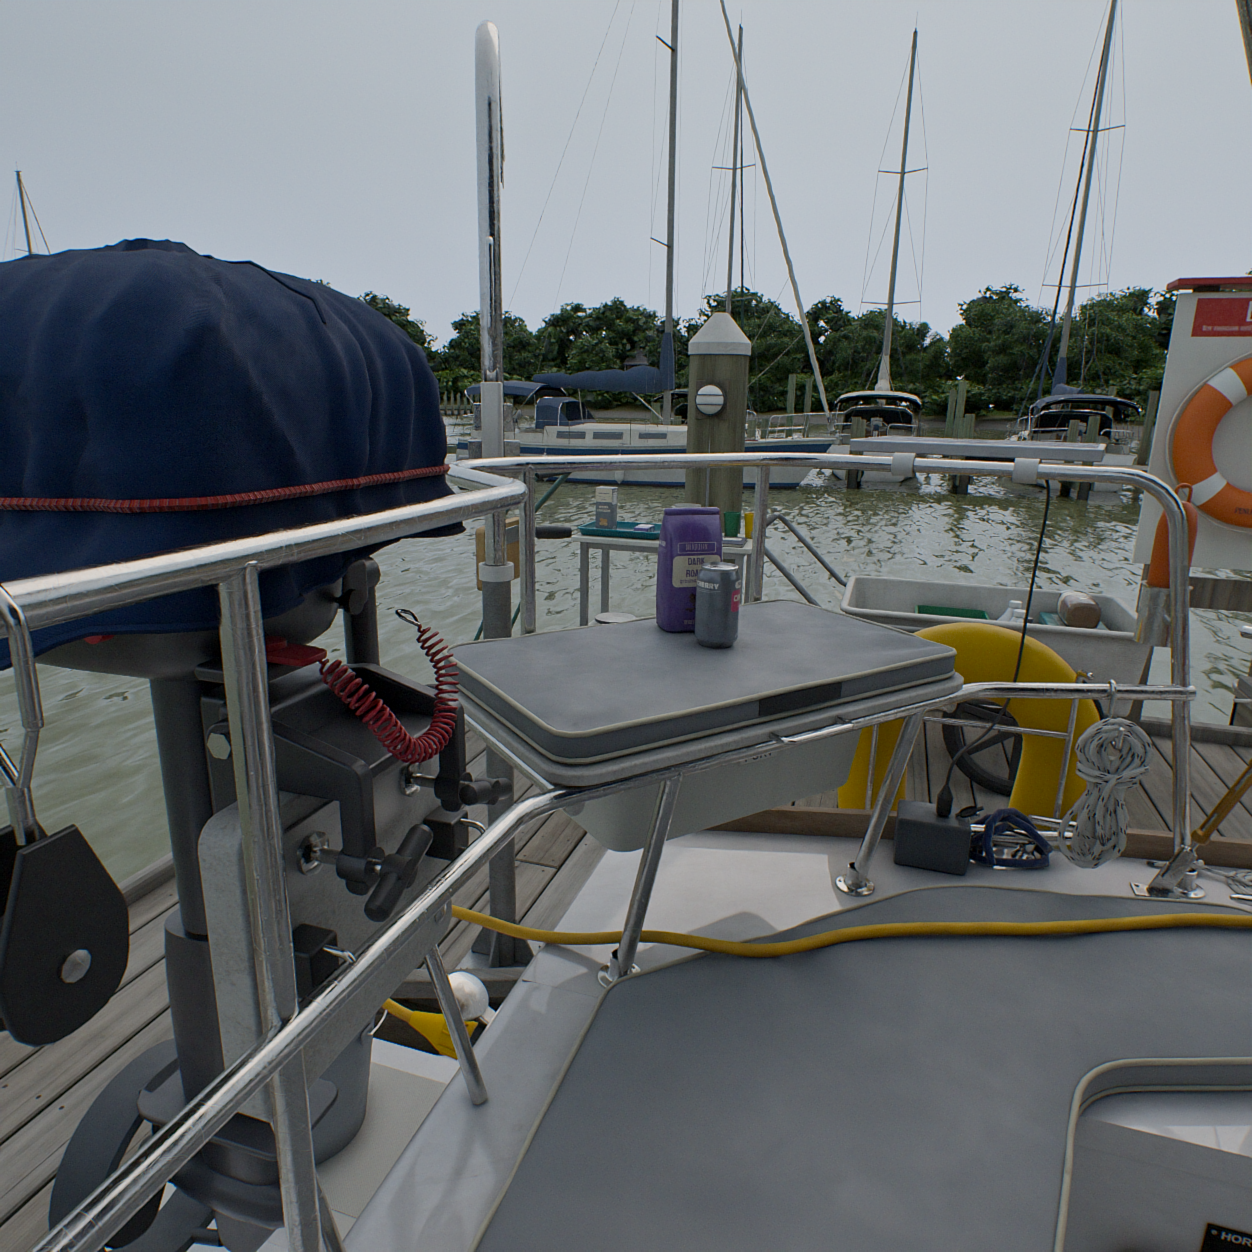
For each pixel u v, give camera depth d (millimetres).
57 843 400
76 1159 870
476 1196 840
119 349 502
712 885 1394
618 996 1057
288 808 654
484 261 1562
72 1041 1693
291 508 594
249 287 595
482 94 1492
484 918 1262
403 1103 1560
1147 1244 964
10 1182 1388
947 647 1319
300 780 658
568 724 978
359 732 740
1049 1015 1030
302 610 723
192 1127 501
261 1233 935
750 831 1570
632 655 1233
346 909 742
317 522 581
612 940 1194
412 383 712
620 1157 825
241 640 514
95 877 422
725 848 1511
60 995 410
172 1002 856
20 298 547
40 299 541
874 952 1143
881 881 1415
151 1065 942
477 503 781
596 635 1316
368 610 901
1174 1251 956
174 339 512
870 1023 1013
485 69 1487
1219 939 1189
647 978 1094
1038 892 1311
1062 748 1558
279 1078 594
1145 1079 978
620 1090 904
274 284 631
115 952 438
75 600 401
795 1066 944
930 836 1433
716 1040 979
